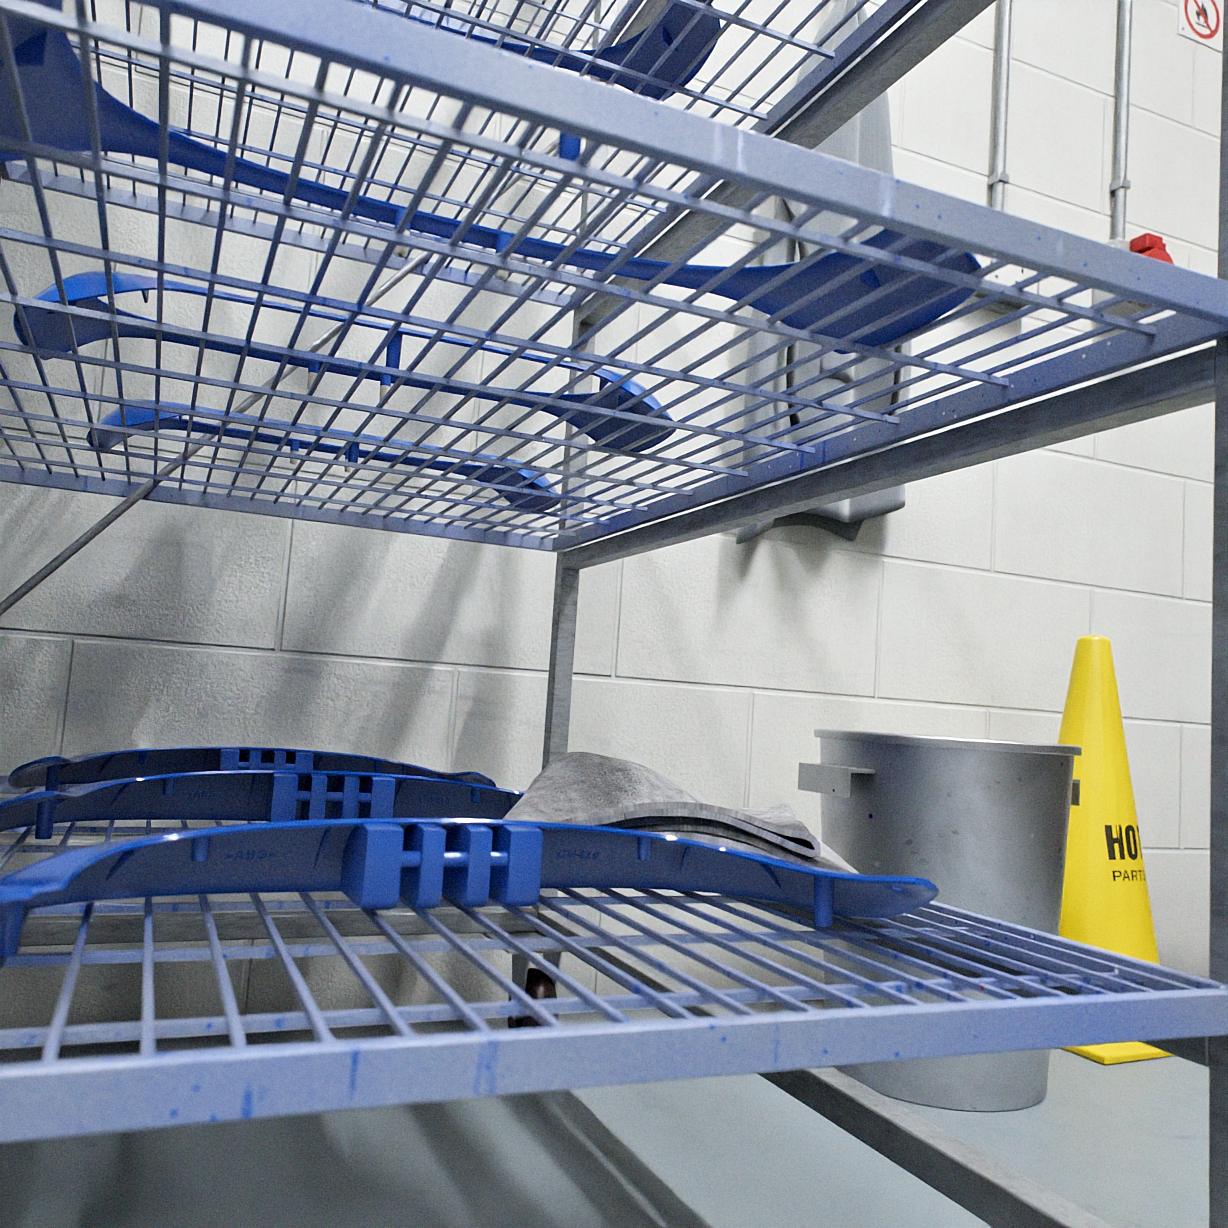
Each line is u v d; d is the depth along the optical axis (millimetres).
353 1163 924
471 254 500
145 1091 292
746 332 587
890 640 1671
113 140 516
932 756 1171
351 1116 1026
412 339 1388
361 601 1341
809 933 552
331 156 1360
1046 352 584
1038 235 445
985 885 1157
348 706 1327
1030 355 594
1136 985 469
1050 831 1188
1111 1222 910
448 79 344
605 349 1501
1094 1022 431
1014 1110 1163
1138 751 1872
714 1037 362
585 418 916
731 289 654
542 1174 925
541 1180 914
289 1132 981
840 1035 383
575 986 402
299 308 680
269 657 1292
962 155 1791
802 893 594
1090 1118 1156
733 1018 370
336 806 829
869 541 1666
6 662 1181
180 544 1260
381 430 1365
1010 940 567
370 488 1074
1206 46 2054
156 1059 295
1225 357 513
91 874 483
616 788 718
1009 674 1764
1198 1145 1101
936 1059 1155
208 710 1261
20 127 417
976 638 1741
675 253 1141
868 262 488
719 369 1574
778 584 1593
